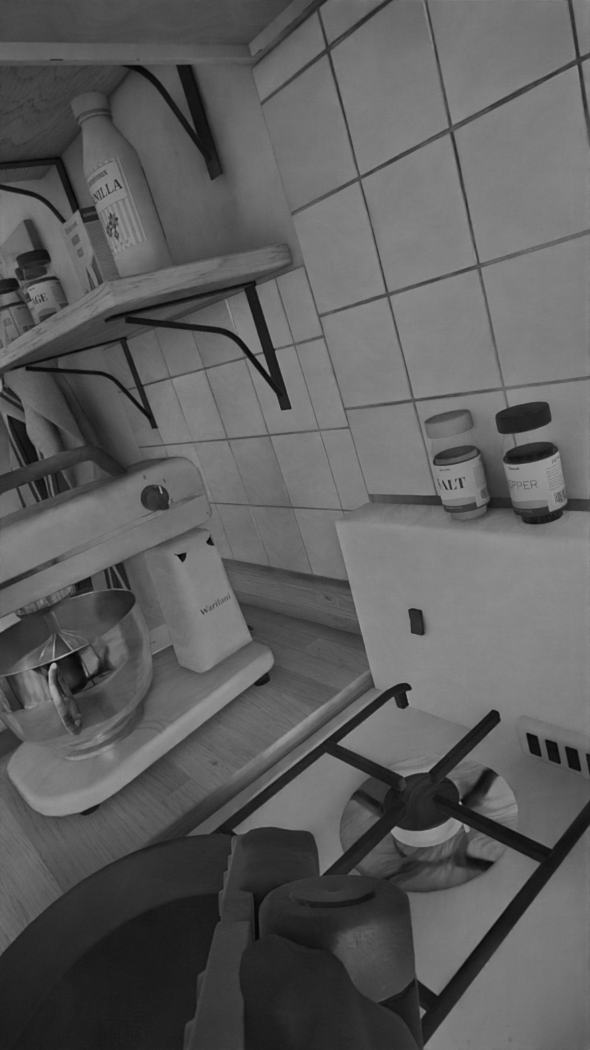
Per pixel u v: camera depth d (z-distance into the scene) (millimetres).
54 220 1150
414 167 575
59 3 484
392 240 623
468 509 616
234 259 693
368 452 771
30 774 758
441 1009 412
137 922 537
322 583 937
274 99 662
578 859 520
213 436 1027
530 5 457
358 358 721
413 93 548
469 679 681
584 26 438
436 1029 408
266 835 95
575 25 443
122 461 1363
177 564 826
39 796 711
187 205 849
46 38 525
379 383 712
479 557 611
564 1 441
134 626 750
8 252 1314
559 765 611
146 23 549
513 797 596
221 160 766
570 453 574
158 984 477
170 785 717
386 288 654
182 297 738
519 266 539
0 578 673
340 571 915
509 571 589
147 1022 452
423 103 545
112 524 752
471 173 538
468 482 608
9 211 1278
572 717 593
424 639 713
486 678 661
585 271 502
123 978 491
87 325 722
